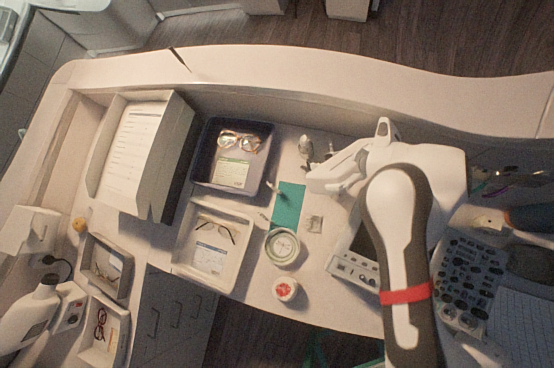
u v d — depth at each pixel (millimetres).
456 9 1541
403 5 1655
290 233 637
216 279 675
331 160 480
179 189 744
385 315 239
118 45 2221
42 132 724
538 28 1394
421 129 488
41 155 712
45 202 770
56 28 2165
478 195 542
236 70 539
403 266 238
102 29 2004
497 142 400
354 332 564
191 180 710
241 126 735
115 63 682
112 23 1895
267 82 512
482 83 398
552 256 482
